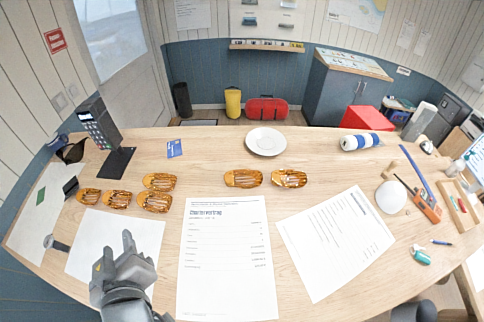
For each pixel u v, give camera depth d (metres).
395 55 1.617
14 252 0.201
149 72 1.589
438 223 0.313
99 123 0.377
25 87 0.333
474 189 0.508
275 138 0.574
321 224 0.371
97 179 0.448
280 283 0.283
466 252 0.215
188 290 0.268
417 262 0.255
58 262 0.241
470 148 0.531
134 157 0.520
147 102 1.622
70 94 0.601
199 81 2.103
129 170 0.481
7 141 0.277
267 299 0.260
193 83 2.120
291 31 1.598
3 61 0.209
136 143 0.569
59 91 0.529
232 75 2.053
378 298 0.224
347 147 0.521
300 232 0.360
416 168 0.477
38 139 0.434
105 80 0.947
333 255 0.315
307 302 0.250
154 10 1.288
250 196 0.431
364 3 1.220
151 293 0.253
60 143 0.507
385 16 1.269
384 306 0.207
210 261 0.316
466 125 1.069
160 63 1.700
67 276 0.226
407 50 1.512
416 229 0.321
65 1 0.384
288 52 1.809
